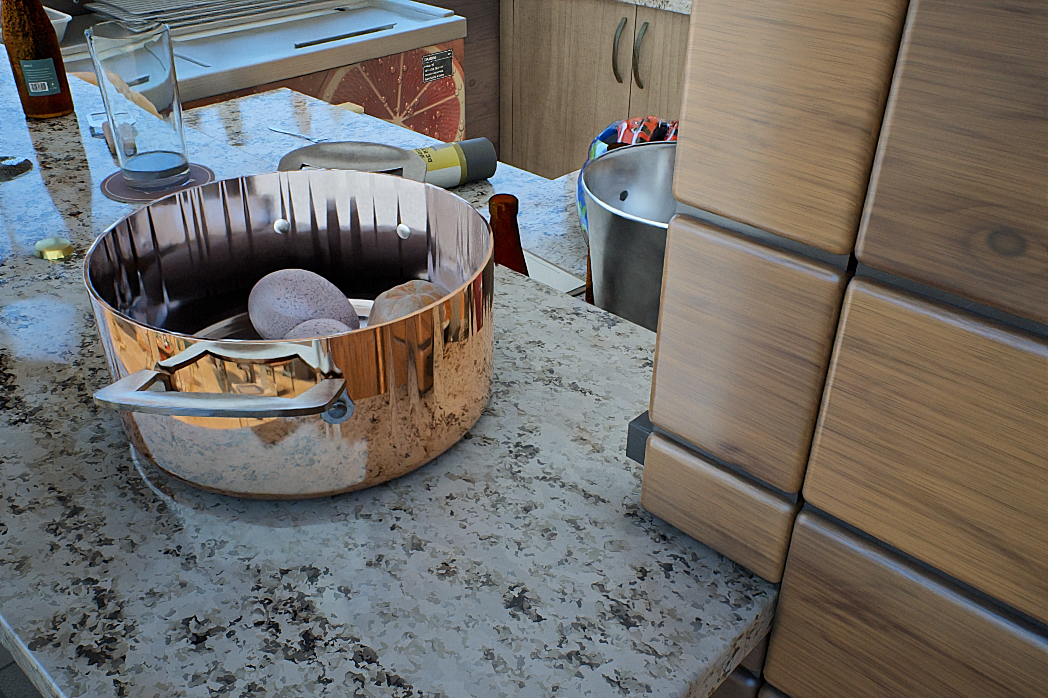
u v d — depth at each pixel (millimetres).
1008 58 318
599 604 480
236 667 444
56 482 555
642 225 746
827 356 415
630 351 688
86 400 625
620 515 537
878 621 447
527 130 3095
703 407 471
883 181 363
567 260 1137
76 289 753
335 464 526
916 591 425
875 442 410
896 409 397
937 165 347
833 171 376
